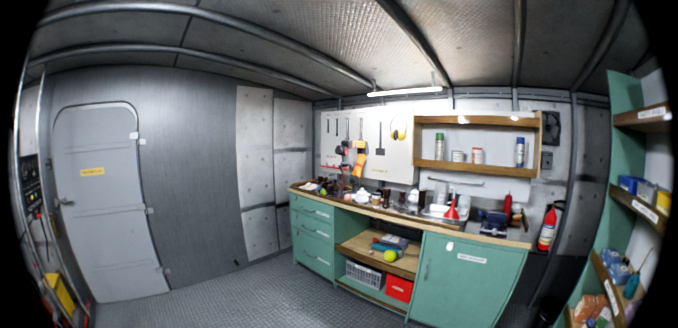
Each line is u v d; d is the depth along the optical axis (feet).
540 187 3.486
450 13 2.215
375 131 5.909
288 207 7.773
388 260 4.645
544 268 3.192
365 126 6.119
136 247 3.470
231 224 6.036
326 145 7.235
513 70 3.044
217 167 5.633
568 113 2.803
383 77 5.146
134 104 3.493
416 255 4.665
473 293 3.033
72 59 1.263
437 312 3.528
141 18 1.746
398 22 2.503
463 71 3.892
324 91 6.648
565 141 2.944
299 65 4.859
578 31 1.128
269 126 6.910
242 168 6.273
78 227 1.955
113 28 1.527
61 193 1.551
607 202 1.201
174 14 2.056
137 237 3.540
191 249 4.939
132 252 3.340
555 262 2.973
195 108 4.936
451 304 3.328
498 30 2.186
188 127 4.841
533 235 3.556
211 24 2.671
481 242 3.014
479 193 4.147
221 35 3.121
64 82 1.385
